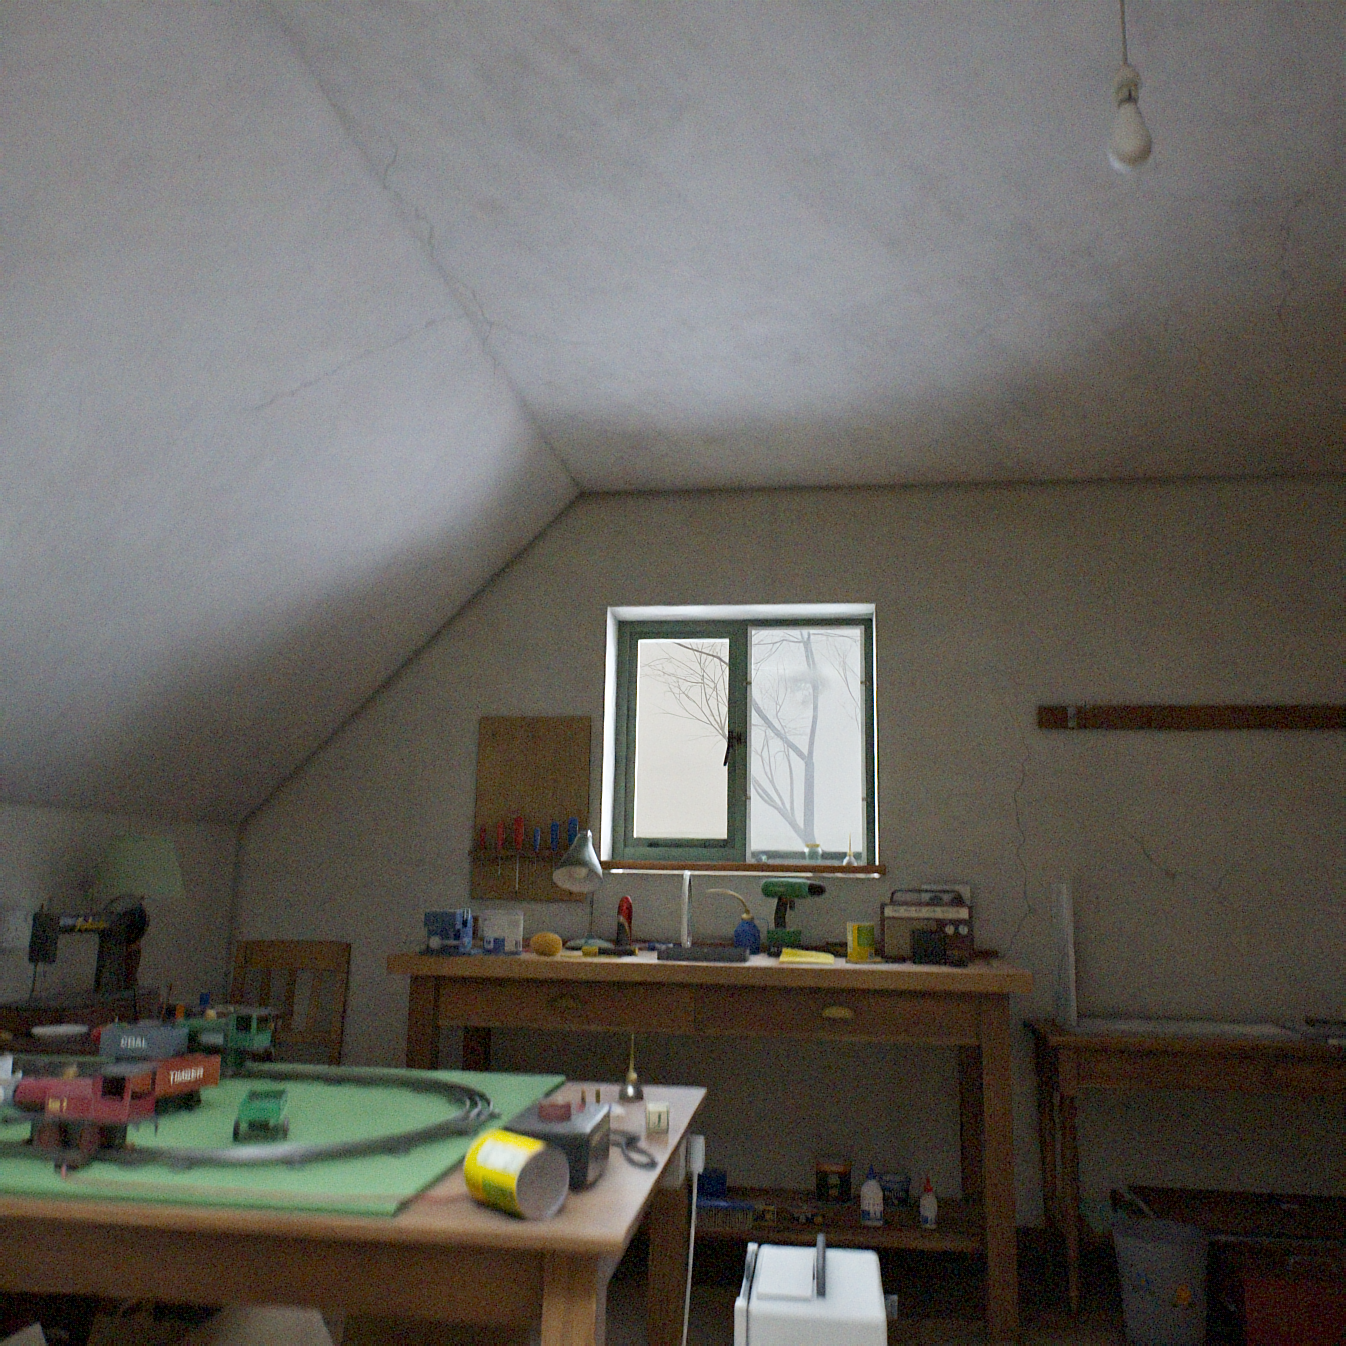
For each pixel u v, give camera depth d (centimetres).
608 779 397.8
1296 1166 341.7
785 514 395.5
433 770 396.4
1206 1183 344.0
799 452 363.6
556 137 209.9
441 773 395.9
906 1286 325.4
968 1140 343.9
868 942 331.4
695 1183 195.7
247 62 183.9
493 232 241.5
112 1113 147.0
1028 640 377.7
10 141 165.3
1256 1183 342.3
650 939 377.3
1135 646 372.9
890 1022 304.0
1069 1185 311.9
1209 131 204.9
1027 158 213.5
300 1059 385.6
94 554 243.4
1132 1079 314.1
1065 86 194.0
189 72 177.8
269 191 206.3
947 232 238.4
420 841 392.8
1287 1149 342.7
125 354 209.7
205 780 357.9
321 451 275.5
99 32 163.2
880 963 320.5
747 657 410.2
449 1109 184.7
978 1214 325.1
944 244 243.0
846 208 230.5
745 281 259.6
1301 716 360.7
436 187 226.0
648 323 280.2
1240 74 190.4
